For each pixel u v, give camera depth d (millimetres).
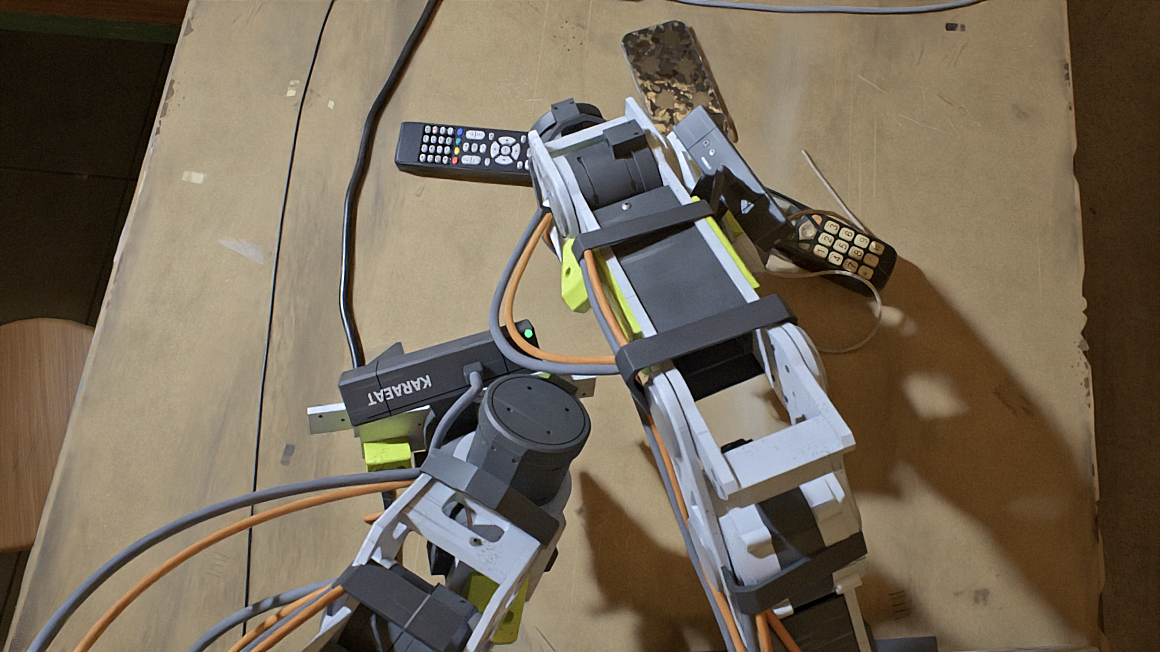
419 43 906
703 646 730
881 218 843
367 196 855
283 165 866
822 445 377
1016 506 761
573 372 445
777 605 418
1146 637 1535
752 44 902
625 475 772
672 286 454
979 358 801
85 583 382
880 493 766
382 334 813
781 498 417
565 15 915
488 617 411
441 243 840
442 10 918
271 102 887
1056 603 737
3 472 1127
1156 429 1644
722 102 882
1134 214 1774
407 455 563
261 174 863
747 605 403
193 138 876
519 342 497
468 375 502
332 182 860
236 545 758
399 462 561
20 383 1162
